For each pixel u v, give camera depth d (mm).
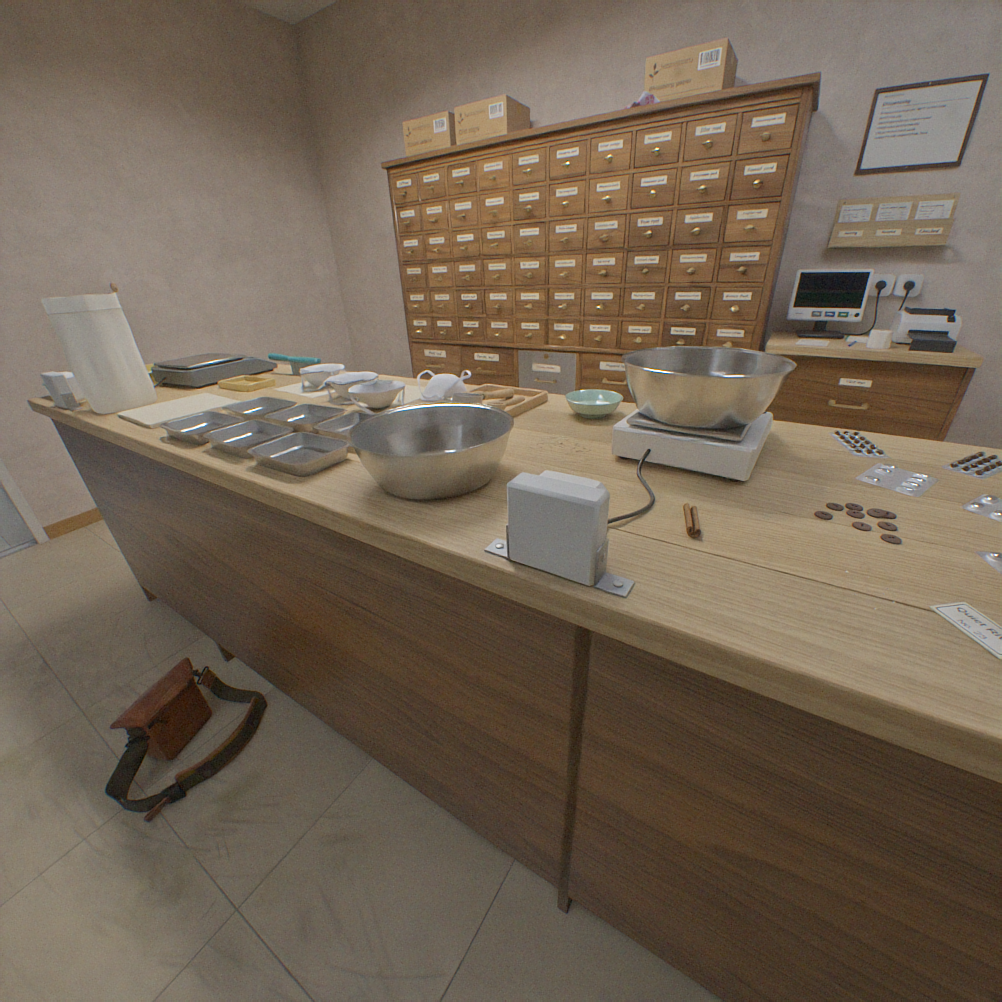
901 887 403
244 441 882
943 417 1518
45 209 1961
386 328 3317
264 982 777
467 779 824
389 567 648
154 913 870
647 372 617
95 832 1008
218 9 2312
